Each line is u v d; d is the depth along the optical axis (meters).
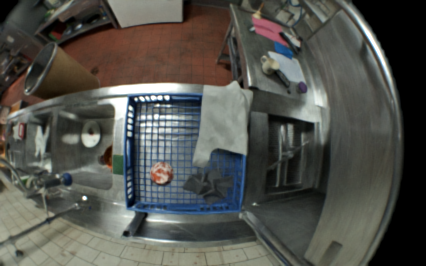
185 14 1.527
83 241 0.338
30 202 0.393
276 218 0.435
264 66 0.584
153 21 1.437
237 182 0.568
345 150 0.137
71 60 0.870
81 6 0.747
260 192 0.609
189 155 0.612
